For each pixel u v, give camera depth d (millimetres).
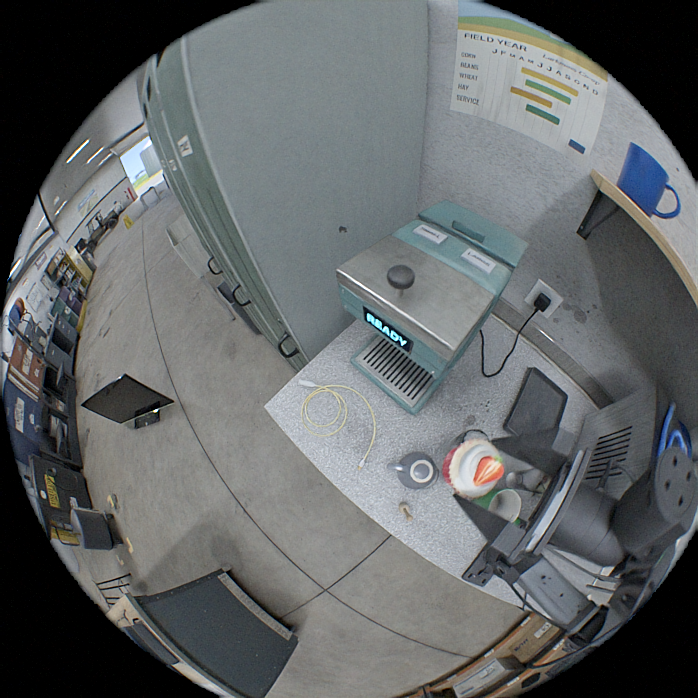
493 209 415
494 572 264
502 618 637
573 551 87
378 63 149
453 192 453
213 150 146
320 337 603
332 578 933
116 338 1811
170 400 1352
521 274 482
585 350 445
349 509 1152
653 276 178
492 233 339
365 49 114
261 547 1008
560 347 502
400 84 207
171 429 1340
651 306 212
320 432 494
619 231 205
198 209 386
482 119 252
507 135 250
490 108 218
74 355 1761
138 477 1108
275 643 451
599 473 274
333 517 1128
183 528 985
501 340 589
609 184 99
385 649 607
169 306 1944
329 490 1205
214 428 1365
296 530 1082
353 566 977
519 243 330
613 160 115
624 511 58
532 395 510
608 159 123
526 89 128
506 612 663
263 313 672
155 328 1821
